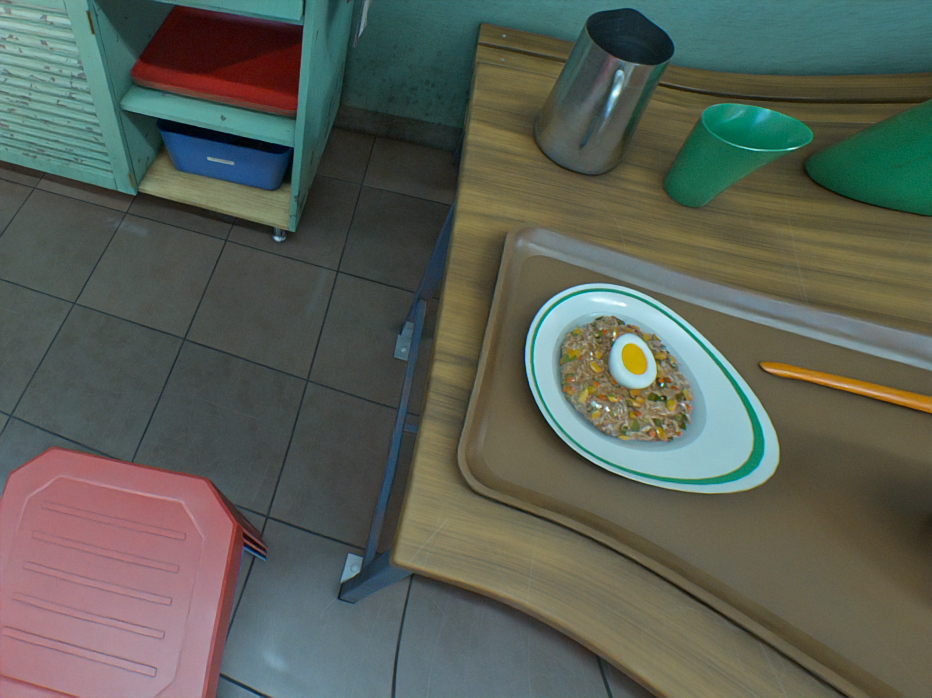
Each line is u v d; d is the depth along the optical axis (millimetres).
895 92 1175
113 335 1446
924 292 606
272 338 1414
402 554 479
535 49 1333
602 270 629
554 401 530
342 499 1183
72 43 1243
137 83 1369
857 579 471
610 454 493
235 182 1568
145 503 674
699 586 441
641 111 644
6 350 1439
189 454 1261
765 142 628
